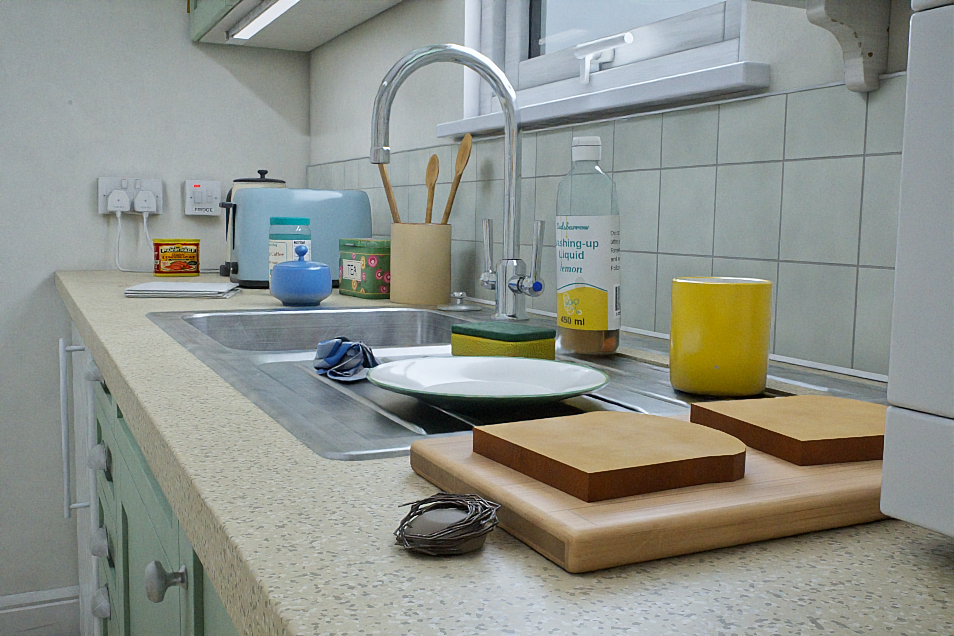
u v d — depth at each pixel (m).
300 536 0.407
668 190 1.103
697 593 0.351
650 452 0.438
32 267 2.209
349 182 2.154
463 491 0.449
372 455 0.539
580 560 0.364
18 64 2.153
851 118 0.859
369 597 0.342
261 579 0.358
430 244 1.500
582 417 0.513
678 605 0.340
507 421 0.664
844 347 0.875
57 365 2.254
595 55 1.311
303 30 2.141
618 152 1.192
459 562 0.379
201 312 1.308
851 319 0.867
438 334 1.376
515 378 0.790
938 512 0.378
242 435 0.591
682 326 0.768
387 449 0.546
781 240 0.943
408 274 1.504
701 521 0.390
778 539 0.413
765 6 0.966
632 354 0.982
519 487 0.423
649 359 0.948
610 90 1.161
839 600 0.347
